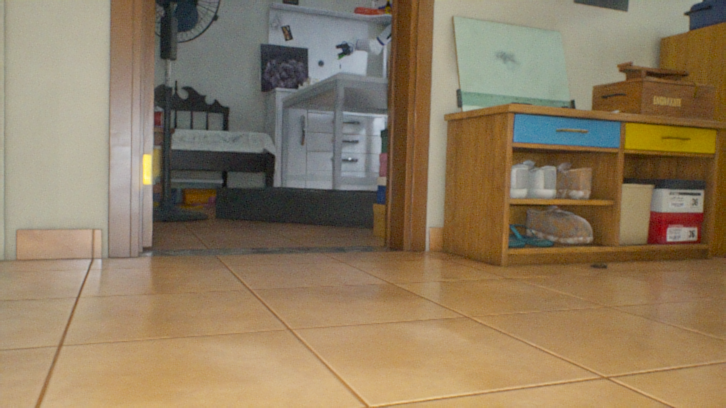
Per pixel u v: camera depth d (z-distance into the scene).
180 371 0.712
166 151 2.849
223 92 5.727
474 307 1.113
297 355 0.788
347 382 0.692
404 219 1.904
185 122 5.613
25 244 1.505
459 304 1.136
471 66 1.906
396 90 1.970
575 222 1.814
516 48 1.990
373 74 6.291
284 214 2.845
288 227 2.616
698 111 1.879
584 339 0.911
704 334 0.964
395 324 0.968
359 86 3.928
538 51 2.023
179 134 3.729
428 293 1.233
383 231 2.309
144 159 1.754
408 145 1.893
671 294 1.305
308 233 2.383
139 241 1.706
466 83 1.885
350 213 2.721
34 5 1.490
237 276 1.364
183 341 0.836
